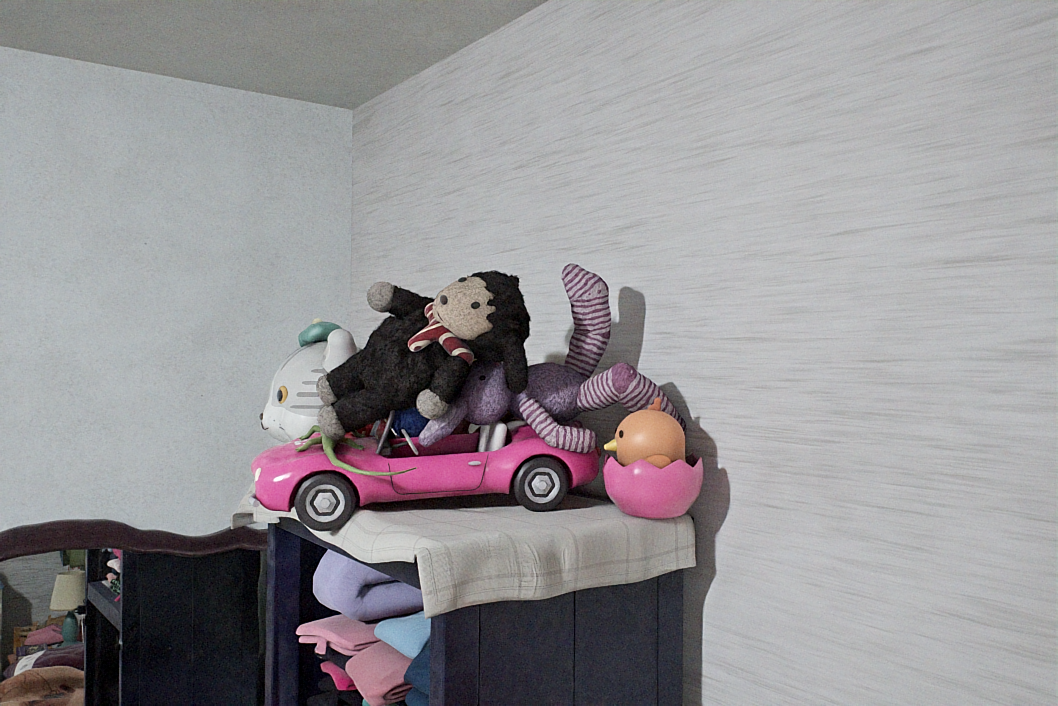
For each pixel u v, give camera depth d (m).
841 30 1.028
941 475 0.922
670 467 1.091
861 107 1.005
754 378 1.125
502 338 1.130
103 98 1.850
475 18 1.579
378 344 1.148
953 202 0.916
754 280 1.127
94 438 1.838
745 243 1.140
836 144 1.031
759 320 1.120
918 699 0.940
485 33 1.649
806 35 1.068
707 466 1.188
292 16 1.580
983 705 0.884
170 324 1.921
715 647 1.173
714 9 1.191
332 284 2.124
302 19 1.593
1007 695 0.865
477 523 1.090
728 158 1.166
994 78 0.884
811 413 1.054
